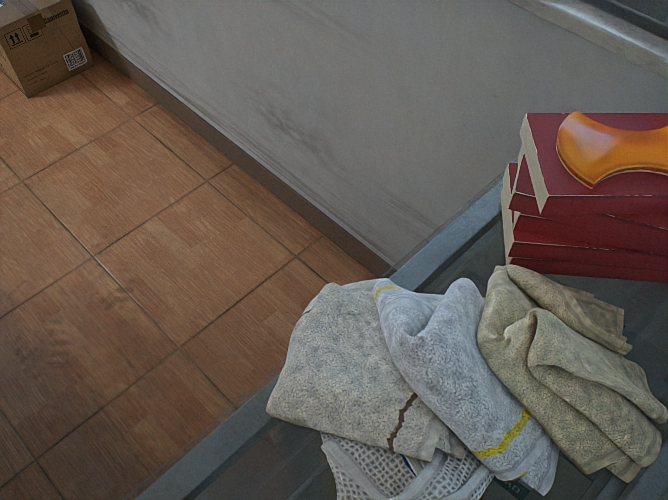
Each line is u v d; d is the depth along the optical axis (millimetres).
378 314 596
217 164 1958
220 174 1933
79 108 2115
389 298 578
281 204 1860
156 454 1424
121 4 1896
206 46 1655
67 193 1890
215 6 1501
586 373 523
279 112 1577
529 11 842
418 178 1310
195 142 2016
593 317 617
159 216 1835
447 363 503
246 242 1778
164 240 1783
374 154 1377
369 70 1219
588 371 524
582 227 600
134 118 2084
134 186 1905
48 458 1420
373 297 641
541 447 531
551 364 518
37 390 1517
